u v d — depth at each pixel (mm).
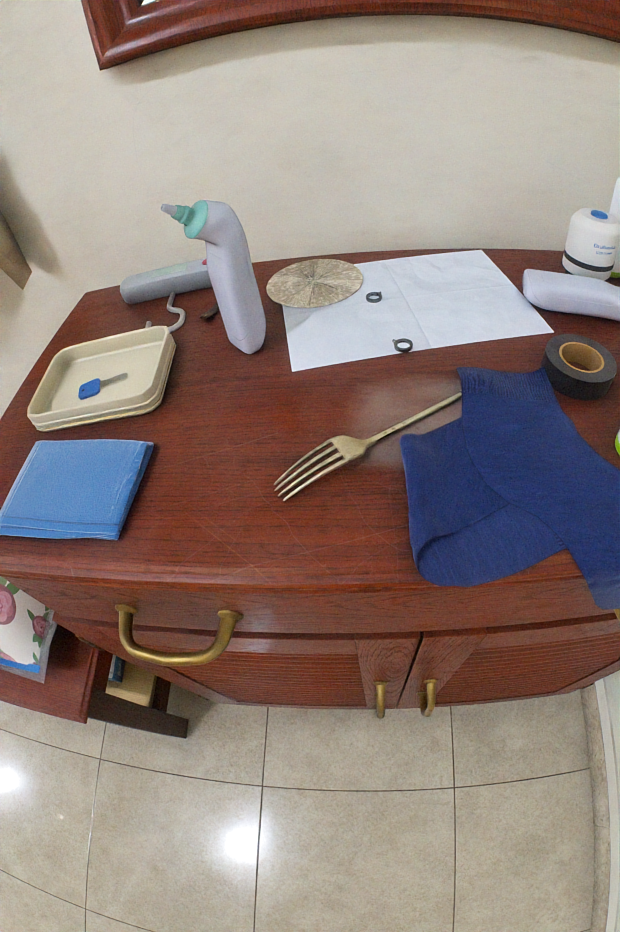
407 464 269
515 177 405
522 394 306
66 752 897
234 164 415
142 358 392
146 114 363
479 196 429
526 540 237
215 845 753
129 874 700
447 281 419
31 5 231
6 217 440
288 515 272
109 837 759
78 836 755
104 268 515
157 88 341
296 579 251
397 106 358
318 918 630
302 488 277
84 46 290
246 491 288
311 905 652
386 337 370
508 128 362
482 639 388
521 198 424
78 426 351
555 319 366
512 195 423
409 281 425
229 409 338
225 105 361
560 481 255
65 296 546
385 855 713
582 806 698
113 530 270
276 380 352
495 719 867
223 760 881
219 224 284
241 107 364
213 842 757
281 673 561
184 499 289
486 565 235
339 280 434
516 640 394
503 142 375
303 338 383
